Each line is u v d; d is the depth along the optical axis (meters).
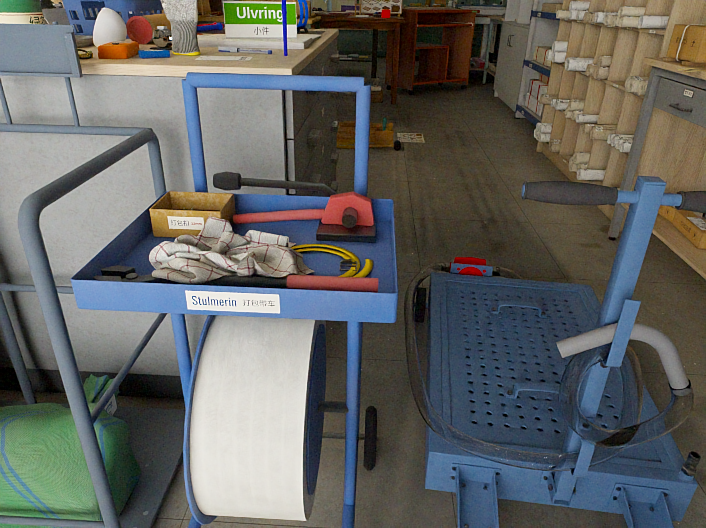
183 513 1.169
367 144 0.926
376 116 4.978
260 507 0.826
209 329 0.855
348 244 0.882
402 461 1.311
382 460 1.312
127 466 1.112
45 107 1.116
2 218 1.241
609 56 2.794
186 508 1.180
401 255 2.343
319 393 0.973
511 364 1.378
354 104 5.492
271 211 0.978
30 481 0.985
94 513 0.997
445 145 4.069
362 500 1.208
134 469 1.150
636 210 0.765
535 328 1.530
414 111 5.225
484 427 1.175
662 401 1.525
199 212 0.864
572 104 3.133
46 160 1.169
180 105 1.099
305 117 1.315
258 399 0.788
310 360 0.832
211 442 0.783
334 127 2.041
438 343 1.445
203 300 0.673
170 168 1.163
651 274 2.227
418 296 1.804
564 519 1.174
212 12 4.015
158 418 1.378
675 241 2.047
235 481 0.795
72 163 1.169
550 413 1.219
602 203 0.770
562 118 3.594
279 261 0.779
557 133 3.642
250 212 0.981
